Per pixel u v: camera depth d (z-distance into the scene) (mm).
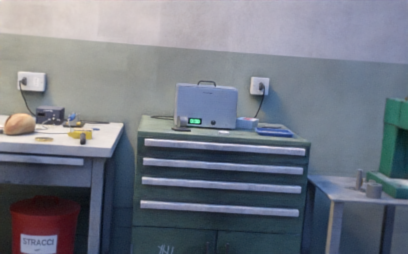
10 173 2087
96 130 2457
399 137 2404
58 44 2684
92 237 2143
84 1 2662
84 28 2680
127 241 2850
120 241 2848
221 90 2389
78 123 2498
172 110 2766
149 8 2686
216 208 2247
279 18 2733
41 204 2431
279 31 2742
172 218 2269
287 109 2802
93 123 2657
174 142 2196
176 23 2704
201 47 2729
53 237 2341
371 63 2795
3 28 2657
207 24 2714
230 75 2758
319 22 2748
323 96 2804
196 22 2710
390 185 2322
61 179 2102
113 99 2739
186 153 2232
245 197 2275
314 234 2910
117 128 2568
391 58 2798
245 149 2219
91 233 2141
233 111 2406
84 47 2693
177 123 2300
